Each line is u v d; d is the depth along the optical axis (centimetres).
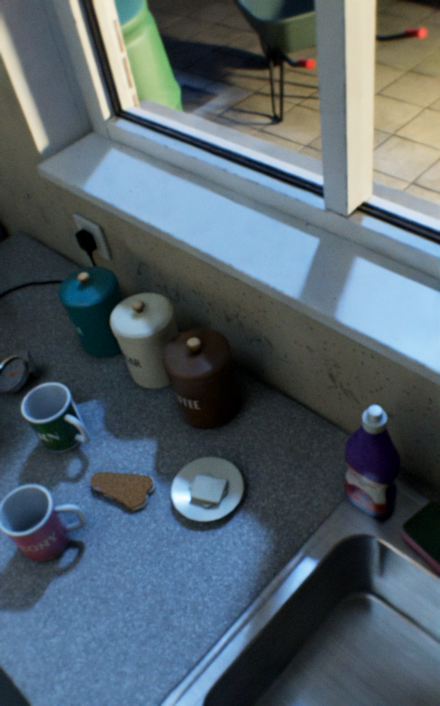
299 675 99.7
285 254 98.2
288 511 99.8
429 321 85.3
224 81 393.3
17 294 143.4
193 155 113.8
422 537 90.5
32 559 99.3
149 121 123.3
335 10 75.6
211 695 84.6
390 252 94.0
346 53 78.7
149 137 120.1
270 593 91.4
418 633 101.4
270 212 105.6
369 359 91.7
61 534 98.4
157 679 86.0
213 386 104.3
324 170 93.6
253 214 105.9
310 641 102.8
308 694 97.7
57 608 94.5
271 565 94.4
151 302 113.7
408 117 337.9
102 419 116.8
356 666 99.4
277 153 119.5
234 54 416.8
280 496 101.7
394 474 88.1
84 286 118.9
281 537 97.1
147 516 102.6
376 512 95.2
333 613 105.2
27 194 144.1
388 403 95.2
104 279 119.8
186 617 91.1
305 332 99.1
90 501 105.8
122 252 127.7
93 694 85.8
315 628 103.1
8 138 132.2
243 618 89.5
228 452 108.4
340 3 74.5
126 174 119.3
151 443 111.8
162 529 100.7
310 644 102.6
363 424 83.9
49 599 95.6
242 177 107.4
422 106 343.8
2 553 101.6
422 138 323.3
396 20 418.6
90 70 119.3
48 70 119.2
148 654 88.4
